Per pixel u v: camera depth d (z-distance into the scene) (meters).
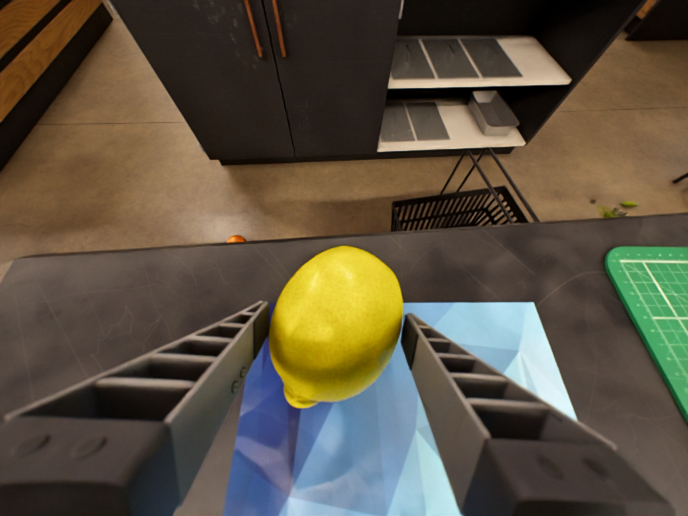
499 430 0.075
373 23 0.726
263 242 0.207
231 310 0.178
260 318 0.114
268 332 0.131
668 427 0.156
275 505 0.131
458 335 0.176
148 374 0.078
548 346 0.175
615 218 0.236
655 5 1.855
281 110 0.934
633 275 0.201
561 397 0.160
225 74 0.808
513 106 1.291
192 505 0.131
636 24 2.045
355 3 0.683
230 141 1.033
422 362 0.104
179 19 0.678
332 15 0.701
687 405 0.159
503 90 1.354
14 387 0.152
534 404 0.074
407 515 0.132
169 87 0.827
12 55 1.240
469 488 0.065
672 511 0.051
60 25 1.472
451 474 0.074
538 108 1.144
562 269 0.204
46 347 0.162
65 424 0.053
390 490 0.136
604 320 0.186
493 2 1.033
